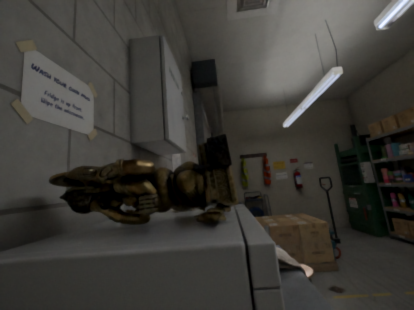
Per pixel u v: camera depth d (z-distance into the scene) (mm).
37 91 428
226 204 338
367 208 4282
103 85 681
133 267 230
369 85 4853
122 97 807
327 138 5594
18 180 370
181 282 223
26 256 250
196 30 2791
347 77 4567
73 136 519
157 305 220
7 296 234
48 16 480
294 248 2960
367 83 4911
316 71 4180
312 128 5678
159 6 1570
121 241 284
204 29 2787
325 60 3812
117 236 321
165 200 372
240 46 3201
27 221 379
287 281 719
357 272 2752
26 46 413
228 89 4605
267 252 222
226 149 336
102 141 641
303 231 2993
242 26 2798
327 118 5698
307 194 5362
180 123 1091
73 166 508
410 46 3625
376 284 2418
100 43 690
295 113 4144
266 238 240
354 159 4673
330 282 2559
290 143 5647
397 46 3589
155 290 223
